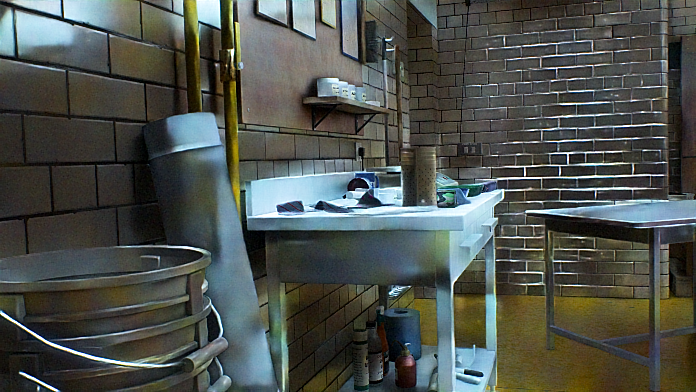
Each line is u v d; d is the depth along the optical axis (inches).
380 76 134.50
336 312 106.02
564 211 135.04
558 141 190.67
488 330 113.97
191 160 53.85
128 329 28.67
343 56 108.83
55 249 47.04
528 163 193.58
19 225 43.93
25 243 44.40
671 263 209.93
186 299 30.70
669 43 263.78
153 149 54.54
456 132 199.31
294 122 88.15
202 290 32.30
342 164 109.99
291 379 87.93
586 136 188.29
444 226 66.35
